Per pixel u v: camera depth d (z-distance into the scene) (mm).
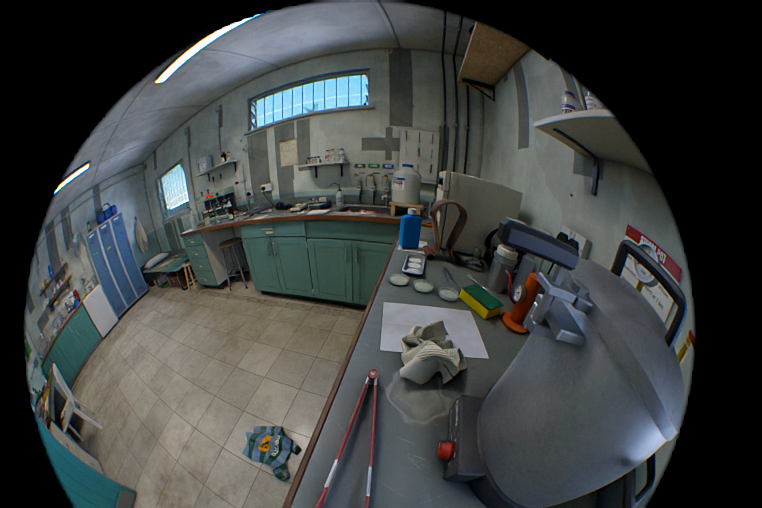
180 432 1006
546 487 102
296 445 1044
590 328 79
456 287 606
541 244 75
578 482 71
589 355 79
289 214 1520
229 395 1286
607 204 166
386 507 208
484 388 341
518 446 143
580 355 88
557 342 116
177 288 2566
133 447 778
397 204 1288
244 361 1524
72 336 872
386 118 1142
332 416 312
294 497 216
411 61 589
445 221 750
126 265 1945
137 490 539
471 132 1020
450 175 614
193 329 1810
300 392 1343
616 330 54
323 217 1407
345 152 1460
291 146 1470
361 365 388
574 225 342
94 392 957
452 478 210
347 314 1955
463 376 364
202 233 1796
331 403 330
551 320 98
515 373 183
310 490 225
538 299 116
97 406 860
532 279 375
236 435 1074
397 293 570
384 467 252
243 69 504
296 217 1449
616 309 58
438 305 531
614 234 177
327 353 1602
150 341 1658
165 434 961
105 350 1476
